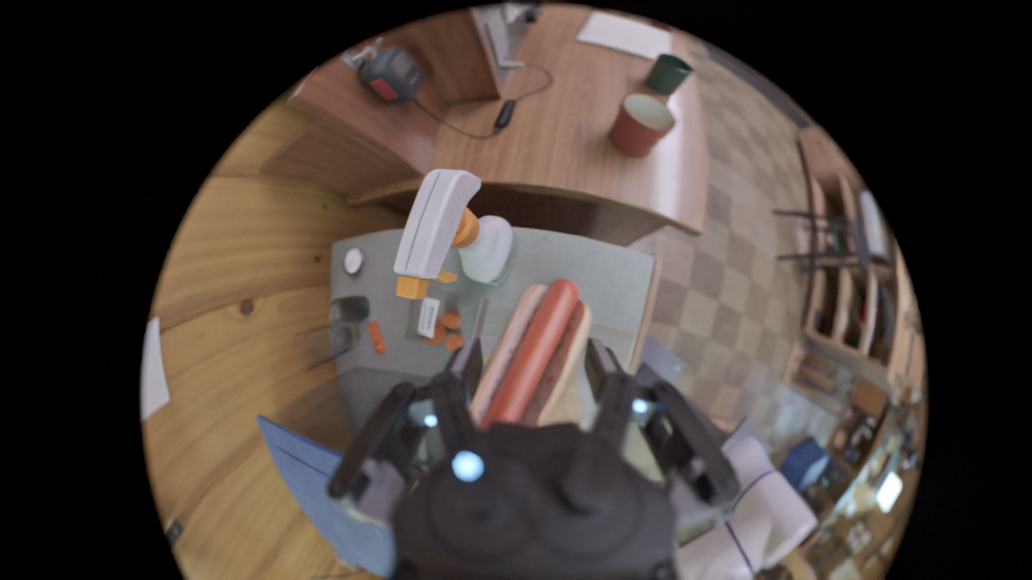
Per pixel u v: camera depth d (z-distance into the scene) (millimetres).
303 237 196
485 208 425
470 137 203
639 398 90
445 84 101
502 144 213
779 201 512
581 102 159
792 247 639
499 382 131
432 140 193
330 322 341
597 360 107
